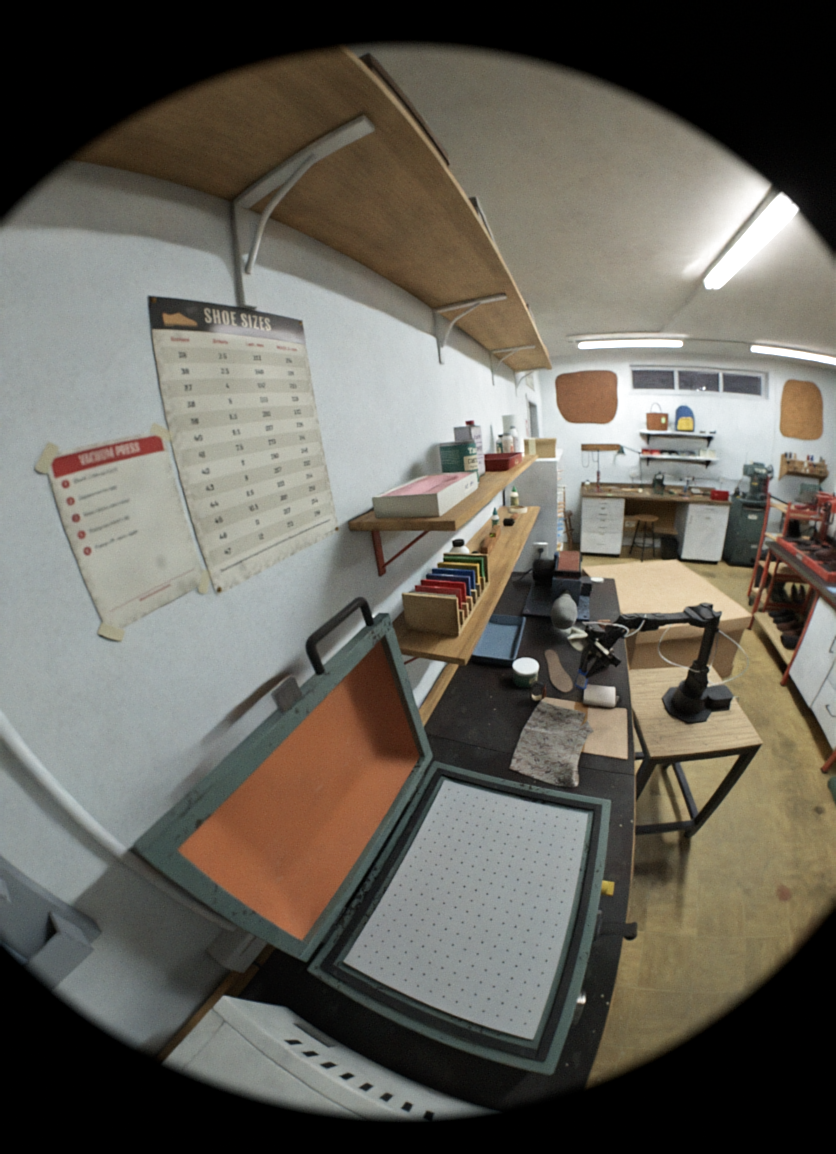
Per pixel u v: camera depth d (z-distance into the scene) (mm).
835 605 1143
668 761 898
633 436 3849
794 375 2351
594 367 3704
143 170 188
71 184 132
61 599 260
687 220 734
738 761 855
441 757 940
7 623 209
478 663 1329
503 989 303
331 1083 147
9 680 207
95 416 268
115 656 316
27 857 181
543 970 317
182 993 289
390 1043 289
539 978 307
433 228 502
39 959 114
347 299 610
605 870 538
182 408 360
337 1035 302
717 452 3348
